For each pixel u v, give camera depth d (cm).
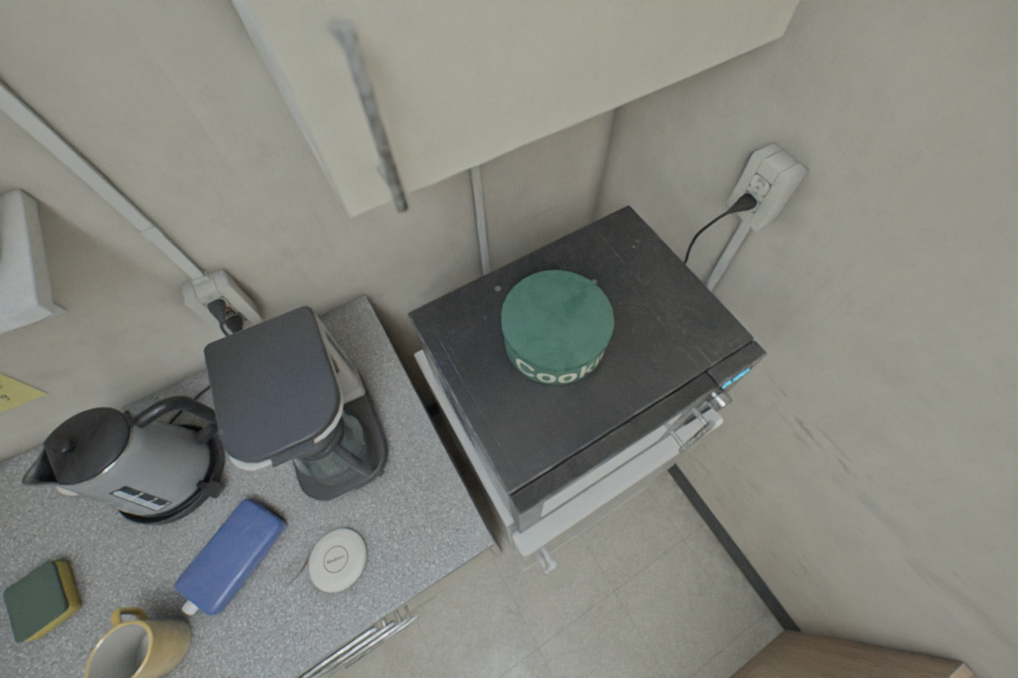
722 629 156.2
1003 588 80.5
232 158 72.3
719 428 134.5
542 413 74.7
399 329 132.3
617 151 116.8
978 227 59.3
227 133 69.3
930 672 98.6
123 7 54.1
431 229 108.2
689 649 153.6
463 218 111.2
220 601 79.3
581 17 43.9
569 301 76.0
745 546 154.1
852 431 91.7
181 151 67.9
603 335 73.0
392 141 43.2
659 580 163.0
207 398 100.2
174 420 97.2
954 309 65.9
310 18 32.5
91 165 63.3
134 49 57.2
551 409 75.0
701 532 170.5
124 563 85.2
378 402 99.7
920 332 71.3
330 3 32.4
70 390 89.6
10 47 52.4
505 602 159.9
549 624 156.8
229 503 89.9
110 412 76.3
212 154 70.4
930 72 56.6
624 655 152.7
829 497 106.6
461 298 85.2
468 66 41.5
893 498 90.8
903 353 75.2
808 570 128.1
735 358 79.5
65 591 81.4
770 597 154.7
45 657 79.1
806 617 141.0
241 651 78.7
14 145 58.5
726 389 89.0
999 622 84.4
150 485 79.9
